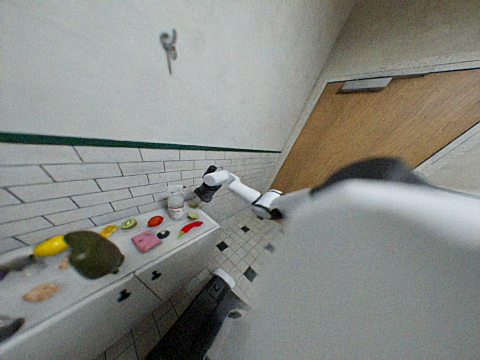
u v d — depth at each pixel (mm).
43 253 336
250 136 833
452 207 63
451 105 653
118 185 459
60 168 336
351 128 934
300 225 81
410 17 647
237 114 644
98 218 481
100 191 432
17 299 275
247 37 459
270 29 498
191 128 521
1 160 271
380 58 748
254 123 780
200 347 563
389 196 77
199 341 579
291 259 56
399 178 127
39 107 265
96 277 272
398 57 707
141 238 448
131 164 447
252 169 1152
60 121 293
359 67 807
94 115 323
